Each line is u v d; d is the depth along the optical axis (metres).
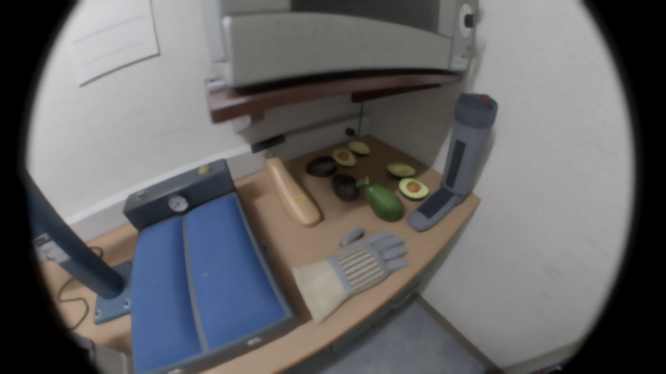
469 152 0.383
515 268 0.466
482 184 0.526
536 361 0.360
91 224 0.362
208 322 0.211
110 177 0.409
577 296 0.265
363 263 0.342
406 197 0.527
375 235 0.413
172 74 0.417
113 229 0.420
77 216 0.334
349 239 0.415
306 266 0.371
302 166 0.701
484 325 0.607
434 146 0.645
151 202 0.352
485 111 0.313
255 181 0.635
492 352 0.570
